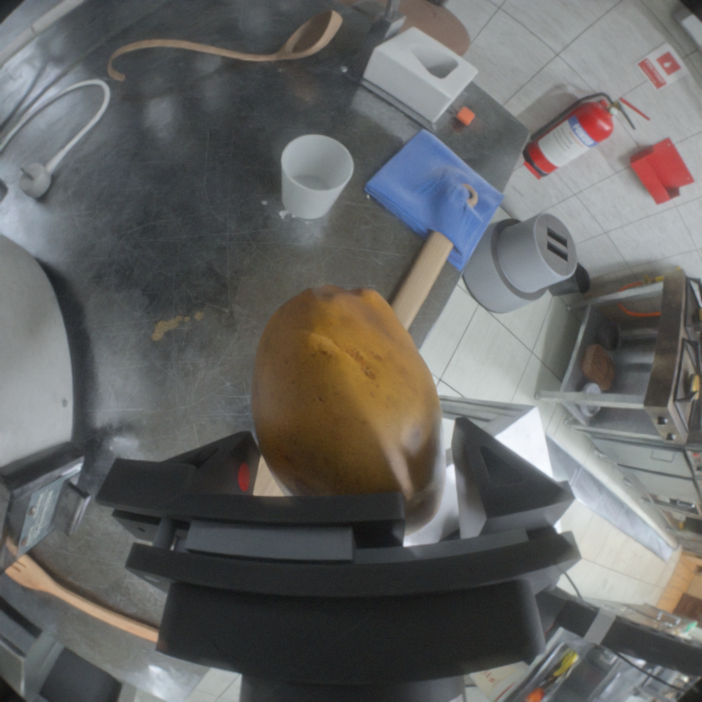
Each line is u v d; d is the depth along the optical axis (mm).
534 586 58
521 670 873
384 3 454
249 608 51
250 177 313
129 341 272
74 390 236
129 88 271
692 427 788
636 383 1236
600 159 886
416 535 402
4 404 131
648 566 1936
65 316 252
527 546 53
